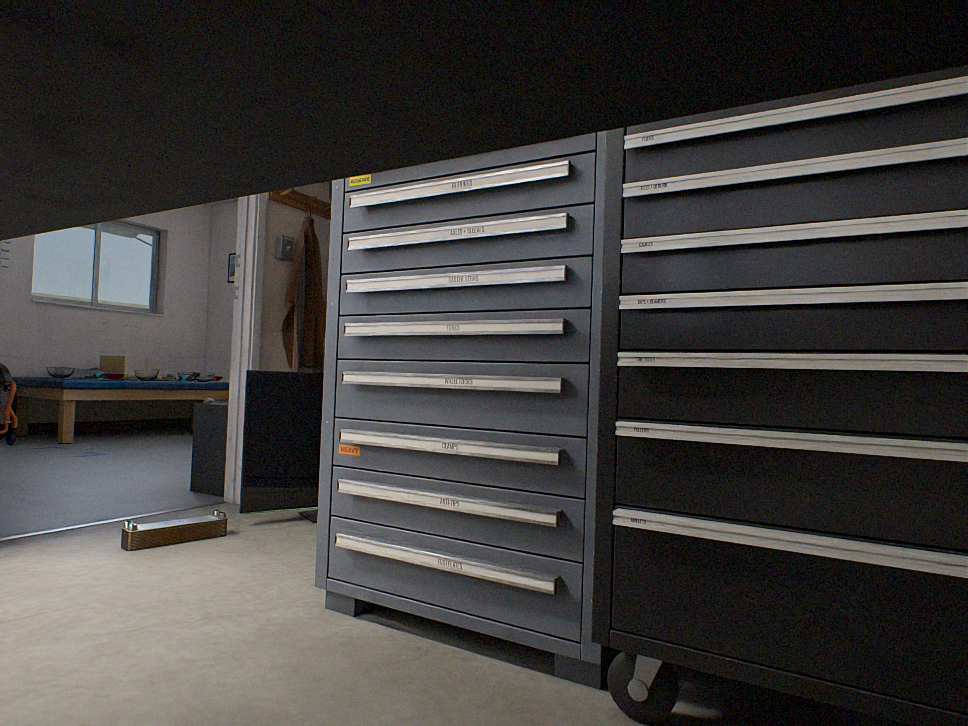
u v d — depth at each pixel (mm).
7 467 3596
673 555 1010
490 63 268
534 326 1260
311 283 3002
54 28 253
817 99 933
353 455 1524
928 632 836
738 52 252
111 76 293
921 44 242
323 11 234
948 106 851
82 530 2264
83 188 477
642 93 290
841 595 889
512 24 238
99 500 2788
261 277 2874
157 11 238
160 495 2949
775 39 242
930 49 245
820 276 920
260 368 2892
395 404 1465
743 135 984
